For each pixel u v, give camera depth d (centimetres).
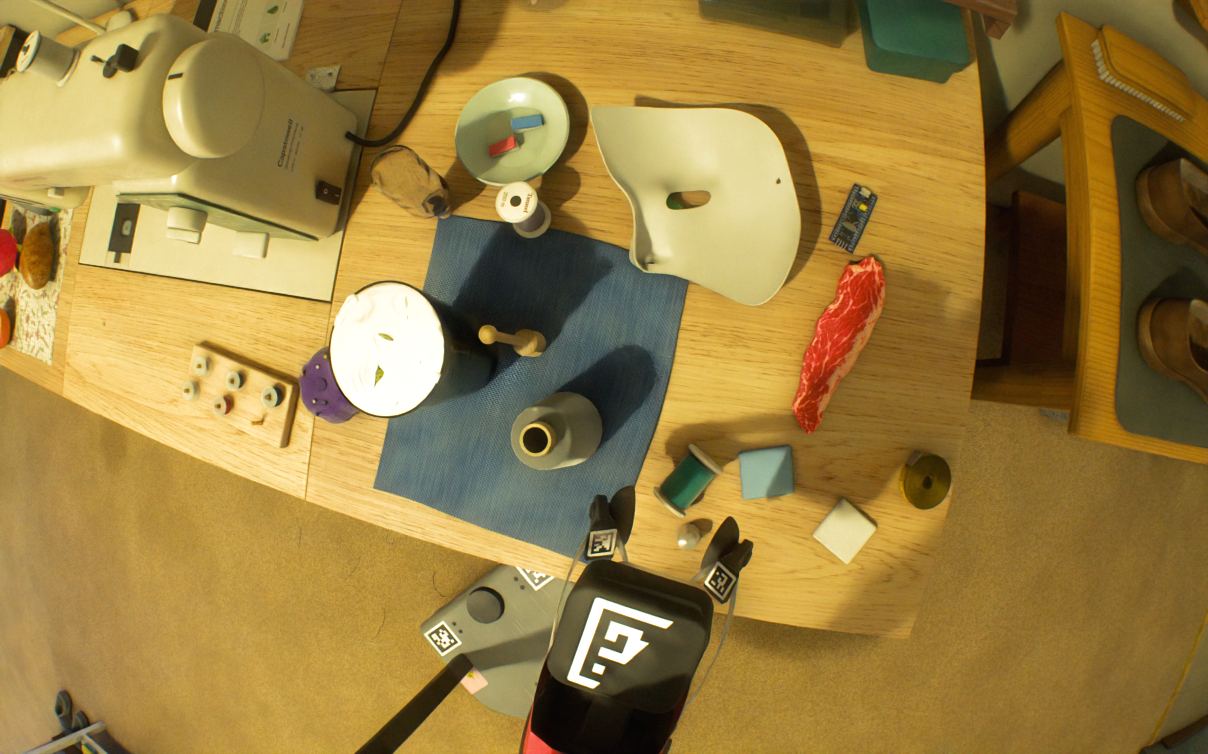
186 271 62.0
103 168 34.0
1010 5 22.6
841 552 41.6
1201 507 72.8
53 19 72.8
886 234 41.7
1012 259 64.0
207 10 63.5
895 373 41.4
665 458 46.6
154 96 31.5
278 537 146.3
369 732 138.0
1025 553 94.1
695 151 45.7
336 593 140.9
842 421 42.6
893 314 41.5
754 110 45.0
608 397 47.9
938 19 35.4
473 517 50.9
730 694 112.9
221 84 33.0
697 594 20.6
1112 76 30.6
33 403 187.4
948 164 39.9
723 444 45.3
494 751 127.8
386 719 136.5
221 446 59.6
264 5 60.2
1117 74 29.9
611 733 20.0
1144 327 30.5
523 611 110.2
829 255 43.2
